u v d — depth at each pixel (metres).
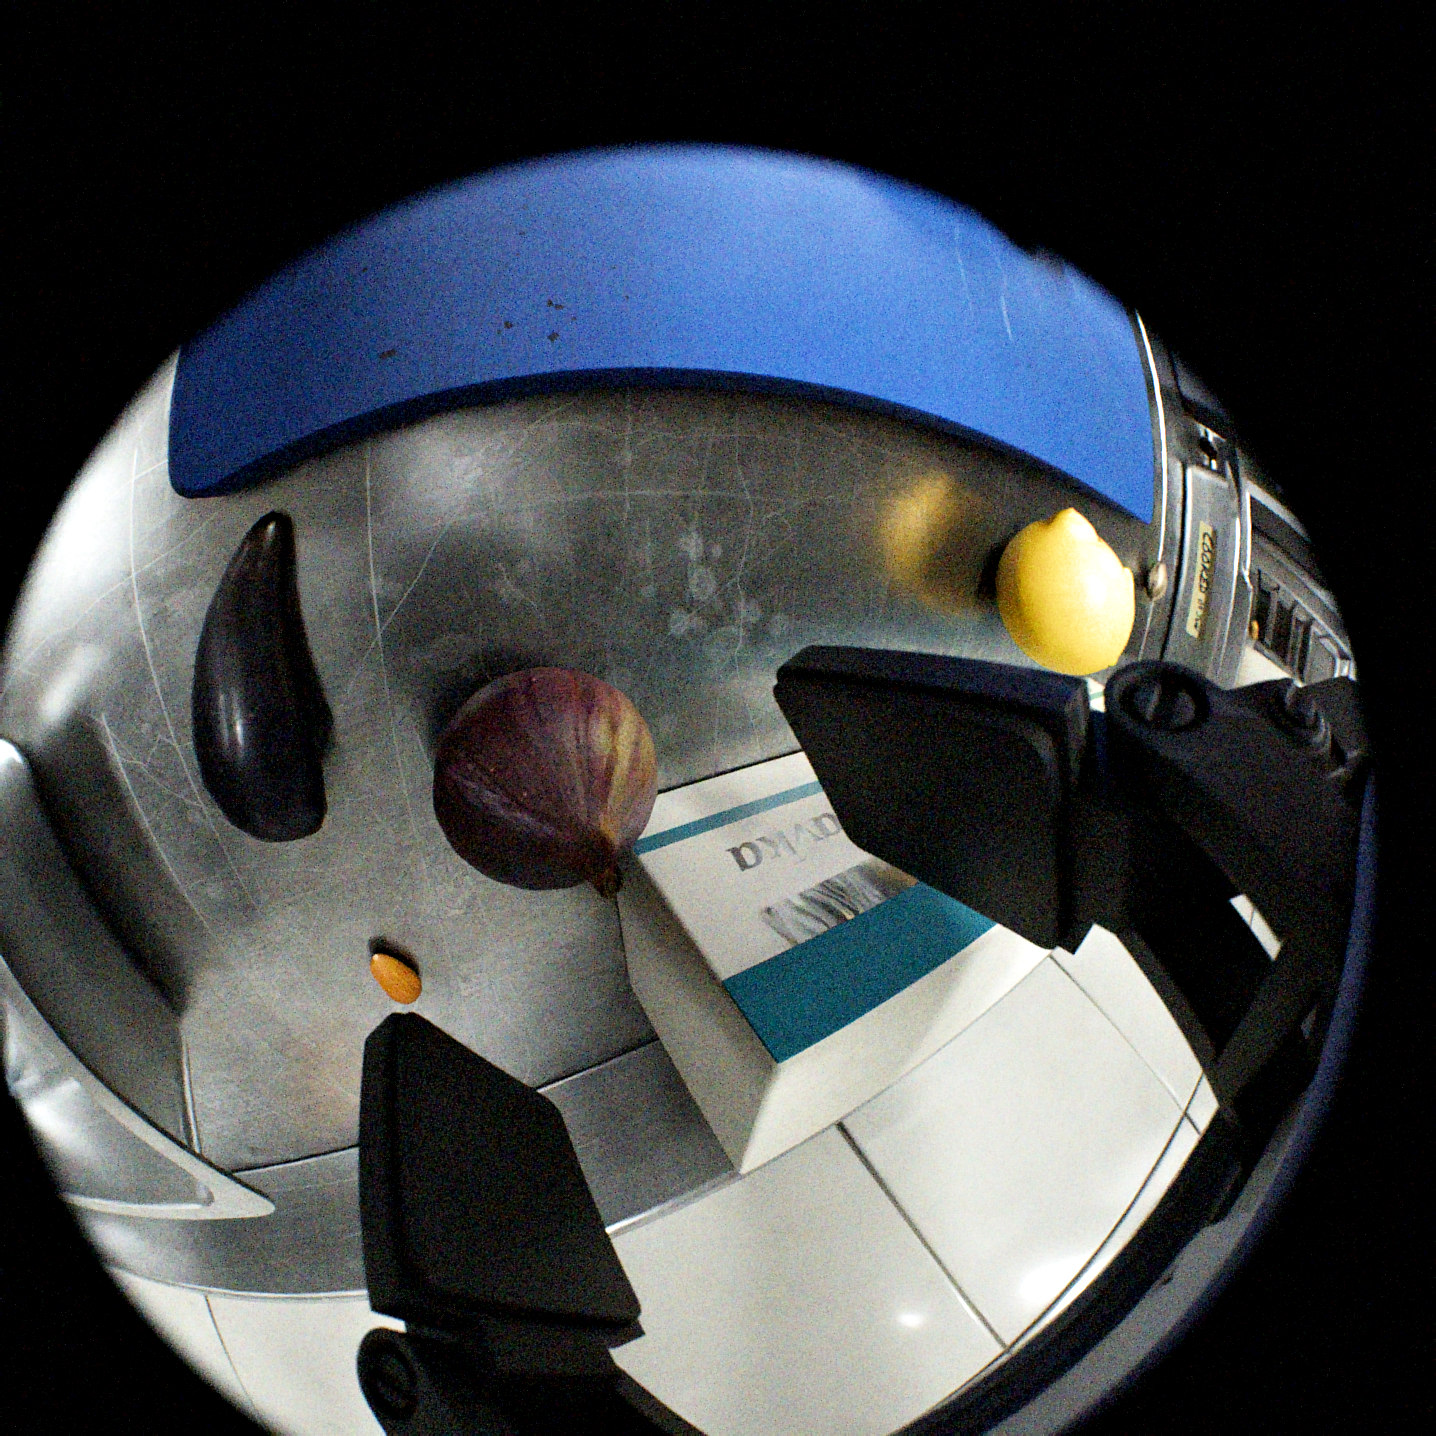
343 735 0.102
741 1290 0.170
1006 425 0.101
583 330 0.057
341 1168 0.184
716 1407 0.123
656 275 0.052
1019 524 0.153
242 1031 0.129
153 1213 0.067
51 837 0.051
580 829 0.095
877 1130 0.225
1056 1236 0.157
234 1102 0.143
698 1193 0.190
